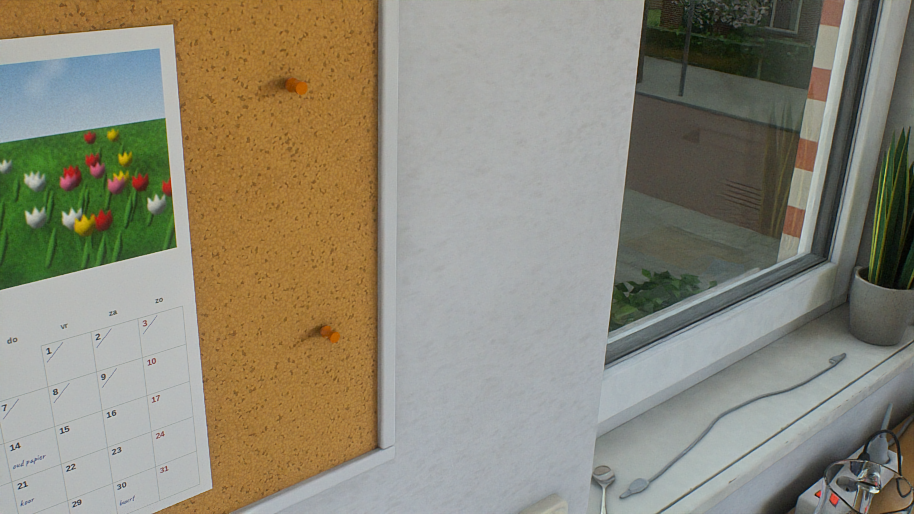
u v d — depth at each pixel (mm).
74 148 464
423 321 697
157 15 473
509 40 663
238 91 518
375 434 686
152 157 494
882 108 1442
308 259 591
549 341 815
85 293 493
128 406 534
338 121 572
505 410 804
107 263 496
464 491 802
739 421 1258
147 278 516
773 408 1292
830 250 1526
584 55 724
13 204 452
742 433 1230
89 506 537
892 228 1425
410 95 618
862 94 1421
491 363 769
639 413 1266
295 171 562
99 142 472
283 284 584
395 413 709
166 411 553
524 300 772
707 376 1368
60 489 520
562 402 860
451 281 704
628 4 740
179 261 526
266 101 533
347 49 559
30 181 454
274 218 563
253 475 618
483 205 701
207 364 564
